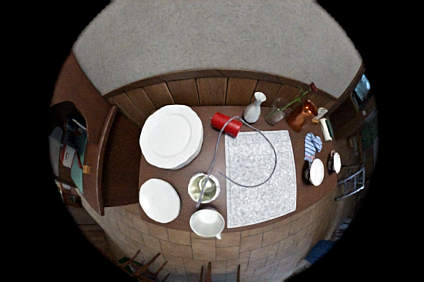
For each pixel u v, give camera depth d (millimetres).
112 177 292
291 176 269
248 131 347
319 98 296
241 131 347
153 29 125
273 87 300
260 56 209
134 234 610
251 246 627
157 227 741
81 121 229
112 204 230
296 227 639
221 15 117
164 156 273
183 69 253
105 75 185
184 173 292
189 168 299
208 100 376
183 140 295
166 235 702
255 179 277
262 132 340
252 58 218
